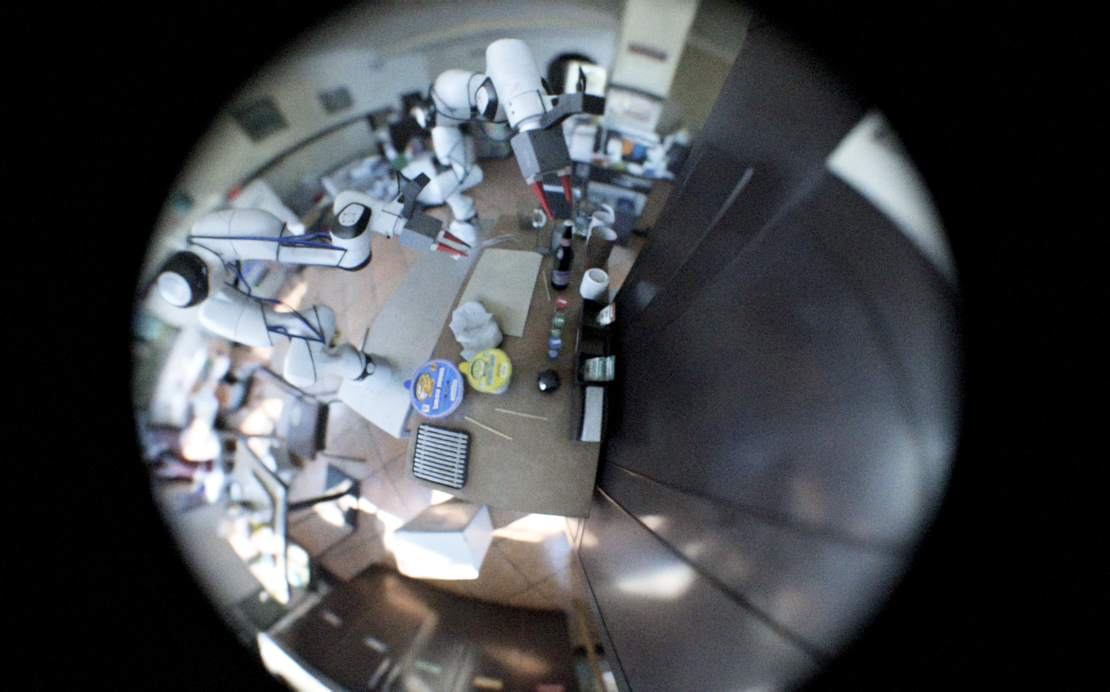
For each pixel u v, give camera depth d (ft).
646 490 0.823
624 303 1.711
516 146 0.822
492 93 0.561
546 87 0.640
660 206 8.317
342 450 3.481
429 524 2.361
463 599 2.368
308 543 2.208
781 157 0.194
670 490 0.652
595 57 6.052
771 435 0.311
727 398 0.498
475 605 2.287
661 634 0.286
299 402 2.412
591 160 3.920
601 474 1.502
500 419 1.537
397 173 0.819
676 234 0.863
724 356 0.538
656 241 1.112
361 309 4.954
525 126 0.720
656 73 2.788
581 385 1.507
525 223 2.404
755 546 0.229
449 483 1.287
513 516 3.484
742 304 0.462
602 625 0.585
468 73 0.587
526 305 1.891
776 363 0.332
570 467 1.440
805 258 0.228
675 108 6.085
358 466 3.421
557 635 1.799
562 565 3.098
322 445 2.359
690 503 0.518
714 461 0.484
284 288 5.266
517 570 2.999
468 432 1.481
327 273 5.557
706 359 0.632
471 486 1.333
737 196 0.406
